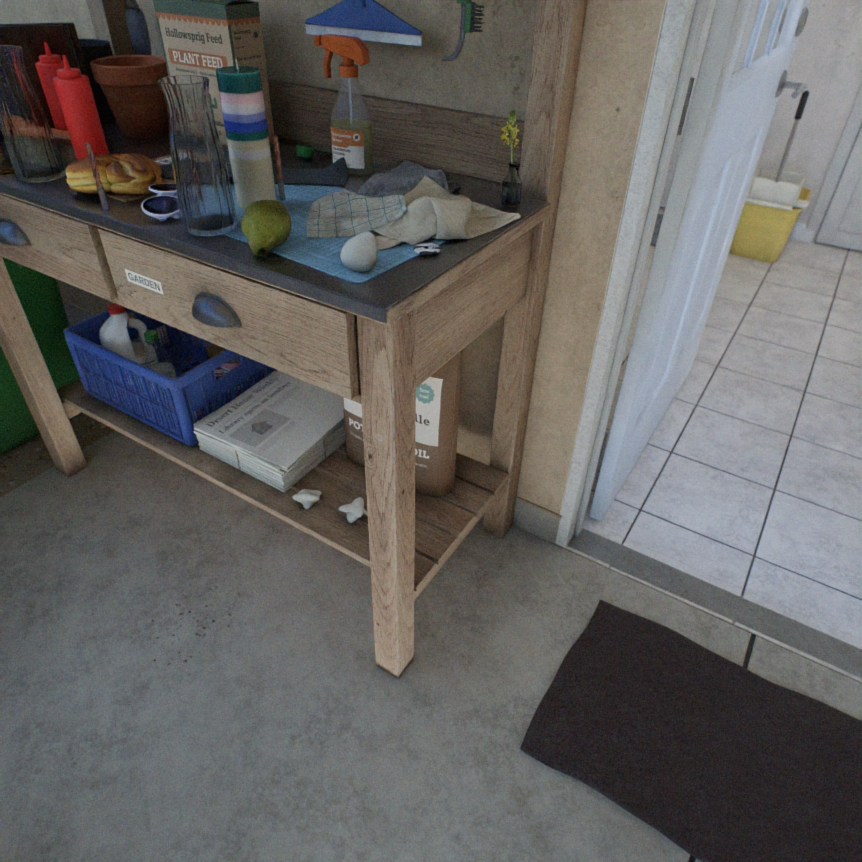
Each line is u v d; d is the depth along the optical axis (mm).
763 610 1514
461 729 1275
